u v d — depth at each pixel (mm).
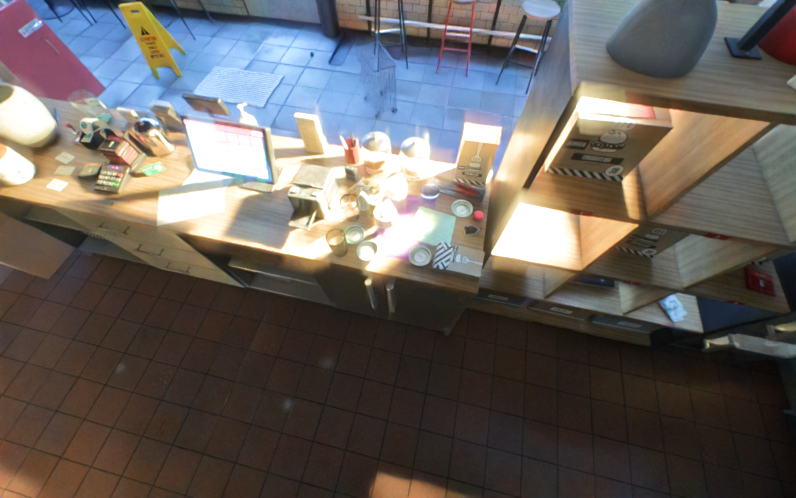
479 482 1674
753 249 1015
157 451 1750
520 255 1338
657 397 1859
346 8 3518
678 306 1622
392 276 1251
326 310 2119
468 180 1445
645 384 1892
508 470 1698
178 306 2140
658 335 1858
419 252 1280
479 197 1417
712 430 1778
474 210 1387
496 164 2712
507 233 1390
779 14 628
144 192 1448
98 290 2198
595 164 981
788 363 1881
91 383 1917
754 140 675
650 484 1665
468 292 1220
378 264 1268
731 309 1451
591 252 1252
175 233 1379
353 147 1485
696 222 950
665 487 1658
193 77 3302
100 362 1974
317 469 1707
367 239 1323
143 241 1641
